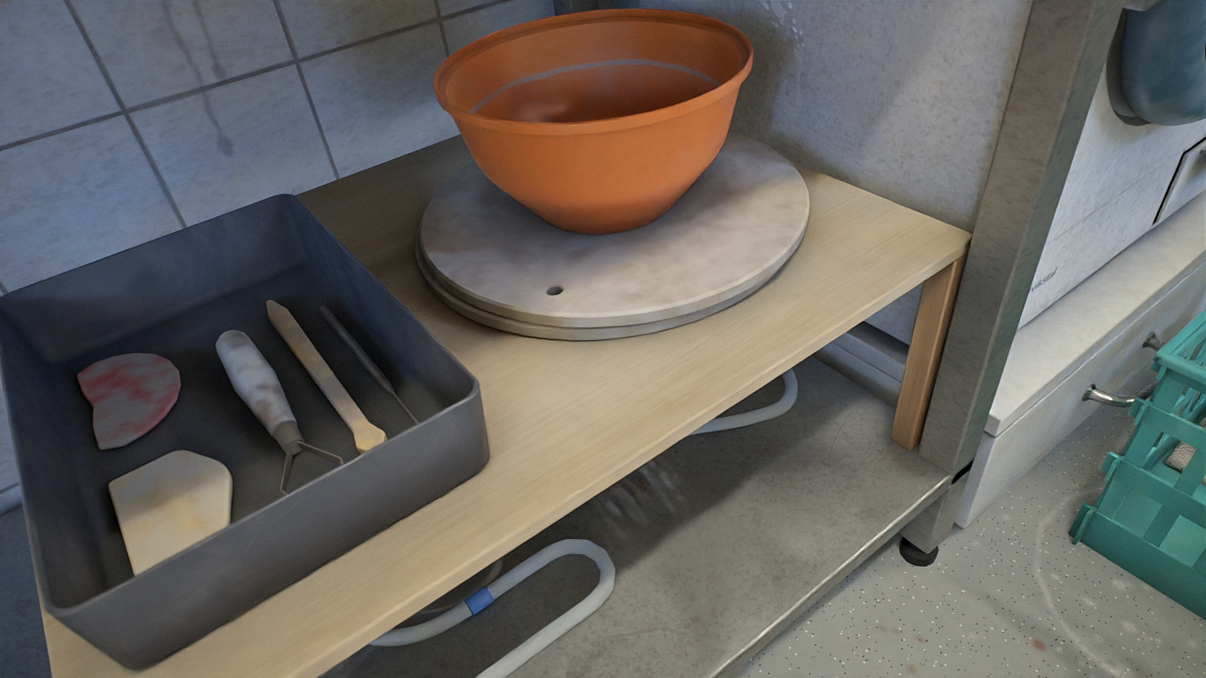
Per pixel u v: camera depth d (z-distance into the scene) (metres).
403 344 0.469
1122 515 0.776
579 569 0.616
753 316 0.499
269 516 0.335
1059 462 0.839
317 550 0.365
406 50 0.774
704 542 0.625
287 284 0.576
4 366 0.431
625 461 0.413
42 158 0.632
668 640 0.562
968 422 0.614
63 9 0.595
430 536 0.385
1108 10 0.416
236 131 0.713
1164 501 0.667
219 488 0.411
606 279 0.506
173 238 0.537
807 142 0.706
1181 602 0.699
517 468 0.415
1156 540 0.692
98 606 0.305
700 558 0.614
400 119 0.805
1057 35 0.428
